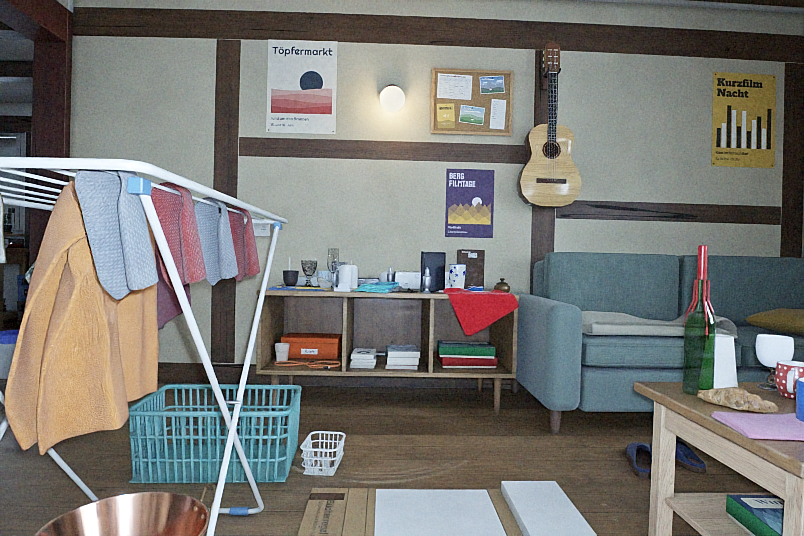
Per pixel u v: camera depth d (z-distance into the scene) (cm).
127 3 300.8
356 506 157.7
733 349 134.0
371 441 216.5
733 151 314.1
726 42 312.7
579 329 224.6
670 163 313.1
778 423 103.2
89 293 89.0
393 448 209.0
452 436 224.8
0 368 302.6
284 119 304.9
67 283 83.5
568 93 310.3
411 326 308.9
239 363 306.8
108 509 135.5
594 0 308.8
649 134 312.3
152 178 303.2
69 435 89.6
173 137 303.1
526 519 144.6
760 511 117.5
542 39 309.0
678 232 314.0
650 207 313.0
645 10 310.9
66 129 297.5
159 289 136.9
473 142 308.9
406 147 307.6
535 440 221.6
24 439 84.2
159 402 199.2
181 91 302.8
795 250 316.5
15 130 542.9
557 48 298.5
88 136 301.5
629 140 312.0
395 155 307.4
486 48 308.2
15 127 542.8
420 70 307.1
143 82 302.0
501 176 309.9
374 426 236.1
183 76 302.7
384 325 308.4
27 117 543.0
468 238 309.9
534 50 309.1
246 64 303.8
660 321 265.9
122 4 300.7
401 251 308.7
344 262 286.4
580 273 279.7
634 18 310.8
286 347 271.0
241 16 303.0
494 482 178.4
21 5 256.2
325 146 306.0
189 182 79.8
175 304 145.3
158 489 166.4
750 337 242.7
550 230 311.3
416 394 294.3
